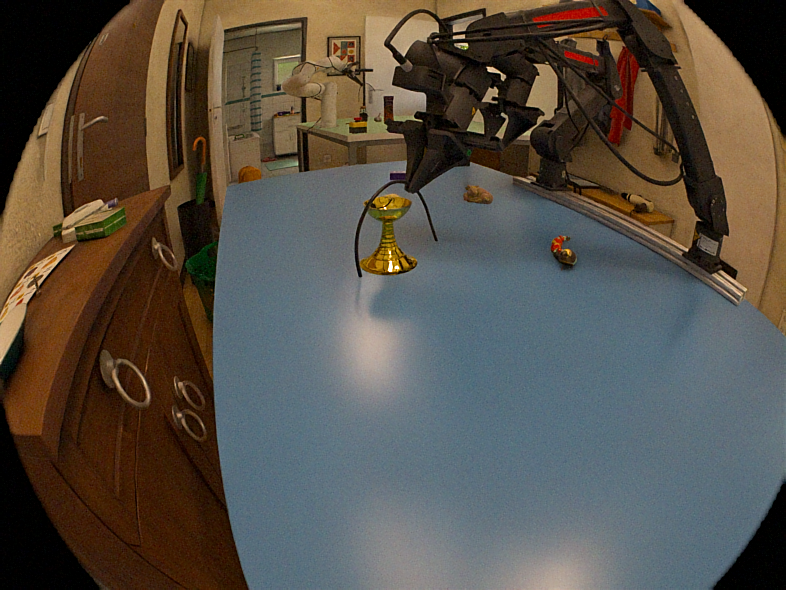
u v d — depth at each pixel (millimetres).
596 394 269
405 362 309
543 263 475
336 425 250
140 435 291
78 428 169
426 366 304
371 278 434
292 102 5780
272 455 224
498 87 620
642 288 423
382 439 240
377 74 3383
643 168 1895
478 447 233
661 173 1770
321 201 720
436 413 261
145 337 396
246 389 276
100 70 479
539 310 376
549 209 696
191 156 2798
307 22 2871
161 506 268
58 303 205
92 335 233
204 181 1838
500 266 463
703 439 207
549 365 302
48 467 109
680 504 164
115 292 310
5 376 99
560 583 141
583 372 292
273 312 372
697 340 321
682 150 391
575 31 267
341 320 361
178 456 410
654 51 292
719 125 1099
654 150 1698
